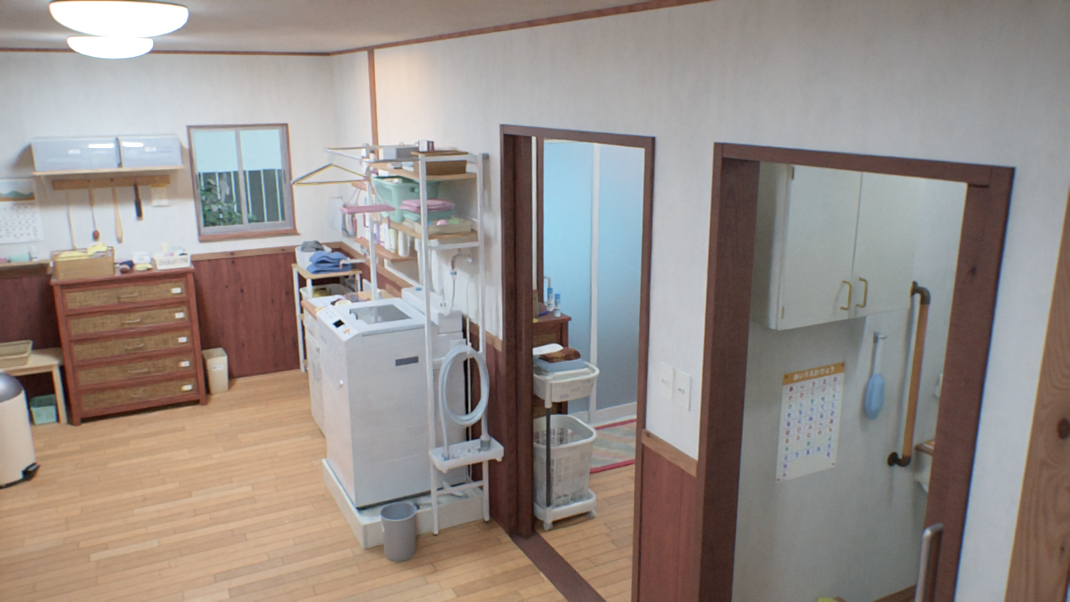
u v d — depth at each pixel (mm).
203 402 5719
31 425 5405
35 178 5382
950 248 3149
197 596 3574
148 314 5455
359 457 4025
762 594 3091
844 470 3151
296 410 5628
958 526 1776
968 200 1730
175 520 4204
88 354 5342
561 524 4143
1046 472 1592
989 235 1636
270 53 5857
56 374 5349
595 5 2653
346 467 4149
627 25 2674
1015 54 1564
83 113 5425
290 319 6343
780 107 2116
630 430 5243
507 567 3775
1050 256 1549
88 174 5515
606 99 2834
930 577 1926
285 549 3933
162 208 5767
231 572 3749
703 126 2395
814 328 2906
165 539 4028
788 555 3110
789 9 2051
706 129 2384
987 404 1698
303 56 5973
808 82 2023
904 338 3142
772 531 3039
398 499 4181
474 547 3940
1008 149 1597
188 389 5670
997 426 1685
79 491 4514
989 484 1716
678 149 2511
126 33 2521
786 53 2077
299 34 4003
